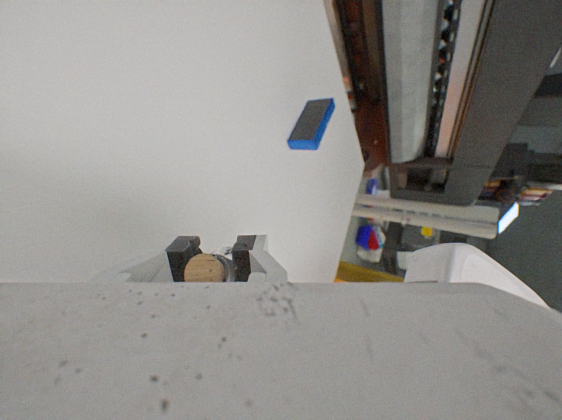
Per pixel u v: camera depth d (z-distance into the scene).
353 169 1.097
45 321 0.057
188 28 0.316
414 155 1.584
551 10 0.740
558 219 3.610
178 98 0.318
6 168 0.198
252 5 0.409
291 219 0.644
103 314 0.058
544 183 1.395
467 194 1.722
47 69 0.210
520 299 0.056
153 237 0.316
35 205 0.215
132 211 0.288
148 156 0.295
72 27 0.220
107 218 0.266
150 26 0.276
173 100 0.312
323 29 0.645
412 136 1.426
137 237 0.298
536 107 1.057
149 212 0.306
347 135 0.951
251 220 0.493
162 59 0.293
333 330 0.051
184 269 0.106
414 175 1.902
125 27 0.255
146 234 0.307
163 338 0.051
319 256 0.874
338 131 0.857
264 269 0.086
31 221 0.215
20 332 0.054
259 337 0.050
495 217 1.956
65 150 0.228
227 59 0.379
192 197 0.360
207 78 0.352
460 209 2.082
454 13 0.894
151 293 0.064
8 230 0.203
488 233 1.756
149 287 0.067
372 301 0.058
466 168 1.487
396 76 1.099
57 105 0.218
